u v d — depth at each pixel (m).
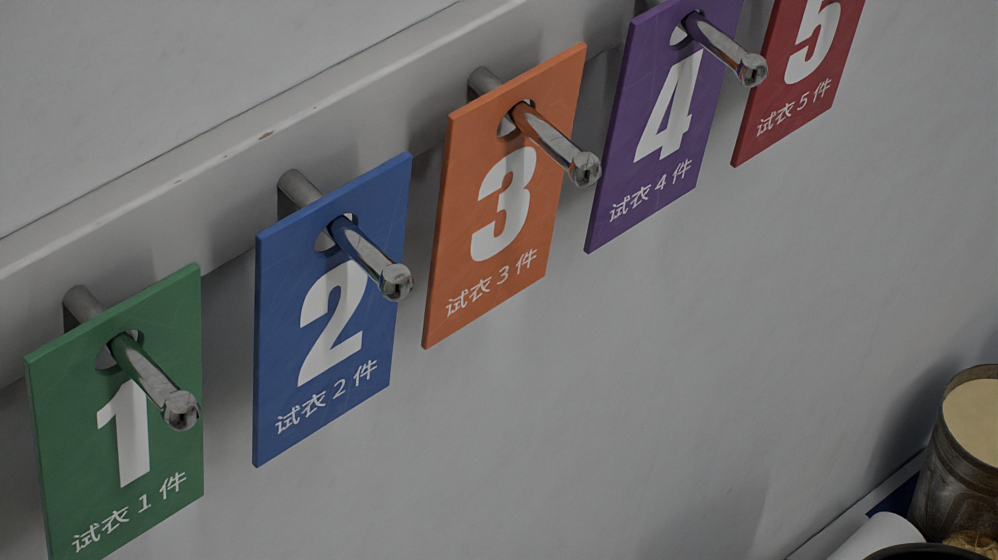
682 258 0.874
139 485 0.607
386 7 0.598
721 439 1.065
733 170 0.851
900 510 1.332
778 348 1.036
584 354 0.866
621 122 0.675
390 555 0.860
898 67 0.906
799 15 0.713
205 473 0.702
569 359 0.859
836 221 0.976
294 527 0.778
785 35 0.716
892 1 0.854
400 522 0.845
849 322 1.089
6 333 0.550
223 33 0.552
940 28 0.911
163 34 0.534
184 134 0.569
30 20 0.495
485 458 0.864
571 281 0.810
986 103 1.018
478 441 0.847
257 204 0.595
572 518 0.985
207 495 0.713
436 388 0.787
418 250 0.706
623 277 0.843
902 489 1.343
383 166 0.587
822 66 0.756
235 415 0.691
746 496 1.161
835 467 1.252
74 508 0.590
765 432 1.110
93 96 0.531
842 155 0.927
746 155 0.759
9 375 0.563
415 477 0.826
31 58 0.504
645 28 0.645
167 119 0.559
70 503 0.587
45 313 0.556
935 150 1.010
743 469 1.125
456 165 0.621
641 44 0.650
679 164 0.727
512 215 0.667
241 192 0.585
